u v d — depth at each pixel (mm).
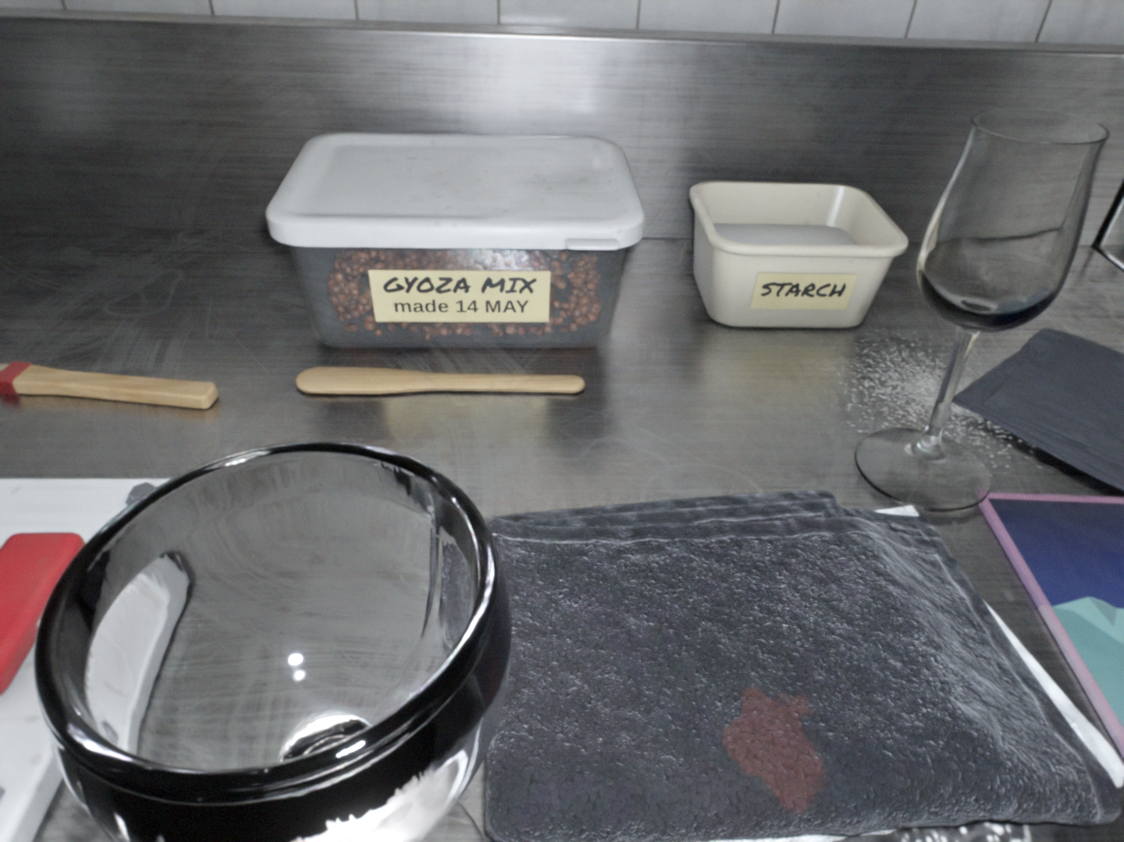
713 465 418
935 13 572
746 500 364
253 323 512
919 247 645
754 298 513
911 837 268
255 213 610
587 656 282
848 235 571
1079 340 511
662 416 450
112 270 560
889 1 565
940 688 277
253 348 489
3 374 441
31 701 278
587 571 314
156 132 570
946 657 290
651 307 549
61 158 578
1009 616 345
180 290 542
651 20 566
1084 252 650
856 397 473
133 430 422
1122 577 362
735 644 289
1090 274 618
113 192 595
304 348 491
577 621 295
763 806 245
